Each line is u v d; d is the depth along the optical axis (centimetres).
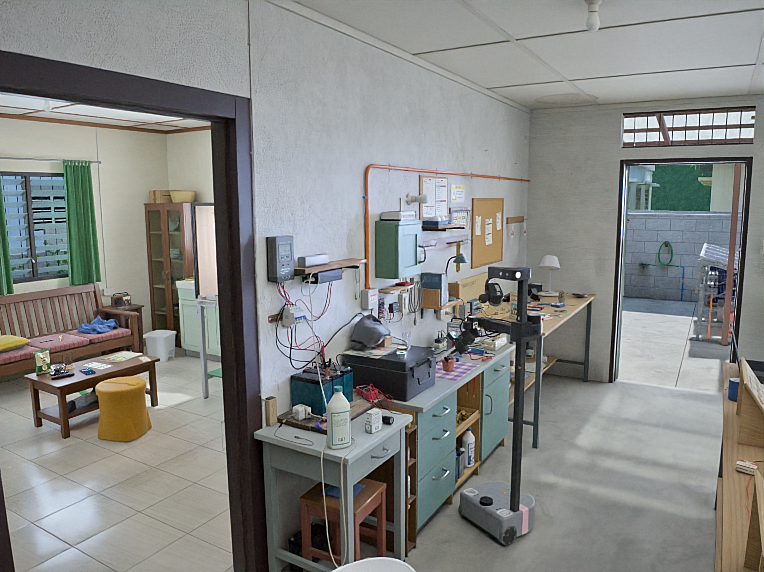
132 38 181.0
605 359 539.7
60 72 162.4
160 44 190.3
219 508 320.9
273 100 240.3
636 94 460.4
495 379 369.6
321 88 267.8
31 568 263.3
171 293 662.3
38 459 379.1
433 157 374.4
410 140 346.0
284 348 258.3
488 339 382.1
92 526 300.5
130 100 183.0
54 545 282.3
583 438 414.1
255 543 250.5
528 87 436.3
